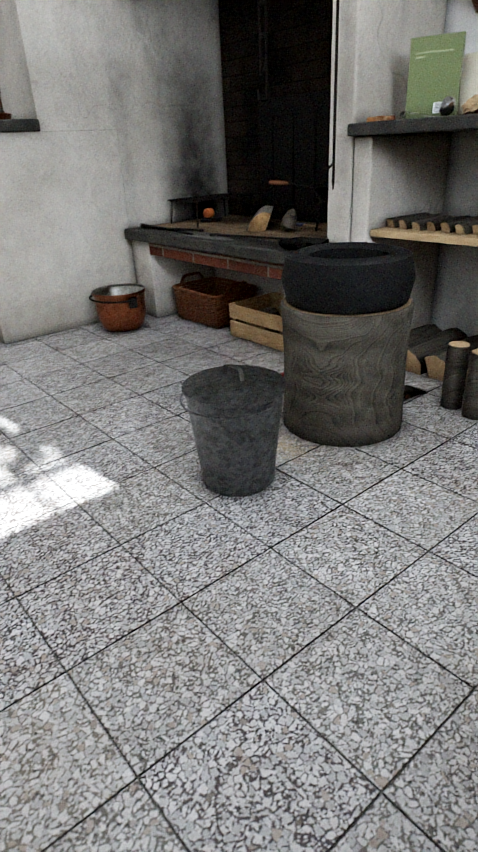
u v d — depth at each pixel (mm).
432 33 2080
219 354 2480
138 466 1629
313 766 822
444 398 1871
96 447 1747
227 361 2393
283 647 1018
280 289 2848
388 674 957
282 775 812
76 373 2346
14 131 2471
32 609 1133
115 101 2727
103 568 1235
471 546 1245
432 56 1828
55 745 869
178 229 2735
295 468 1578
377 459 1602
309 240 2170
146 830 754
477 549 1235
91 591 1172
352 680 950
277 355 2432
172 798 790
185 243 2573
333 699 919
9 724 905
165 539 1317
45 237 2720
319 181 2746
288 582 1169
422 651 996
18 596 1172
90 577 1211
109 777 821
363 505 1403
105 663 1004
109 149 2783
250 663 990
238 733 873
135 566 1236
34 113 2535
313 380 1623
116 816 772
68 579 1208
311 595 1132
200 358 2444
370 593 1130
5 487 1558
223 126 3156
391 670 964
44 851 740
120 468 1624
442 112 1757
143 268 3011
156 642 1042
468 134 2184
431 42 1814
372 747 843
